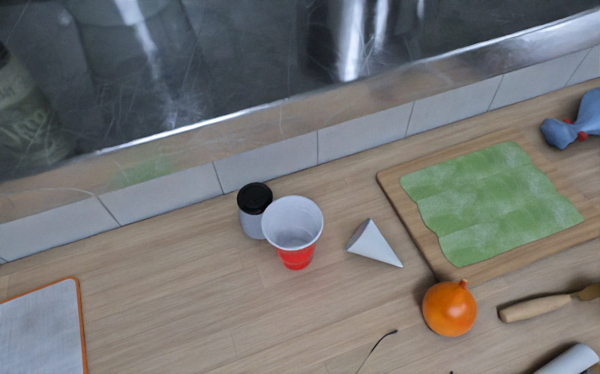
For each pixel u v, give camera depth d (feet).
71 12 1.154
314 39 1.034
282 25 1.074
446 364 1.971
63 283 2.289
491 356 1.983
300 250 2.000
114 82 0.974
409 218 2.383
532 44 1.056
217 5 1.142
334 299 2.177
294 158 2.611
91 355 2.072
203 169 2.396
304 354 2.027
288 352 2.035
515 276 2.206
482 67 1.059
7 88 0.977
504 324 2.066
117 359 2.054
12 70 1.015
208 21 1.100
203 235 2.437
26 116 0.920
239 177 2.570
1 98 0.957
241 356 2.035
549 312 2.091
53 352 2.079
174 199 2.520
